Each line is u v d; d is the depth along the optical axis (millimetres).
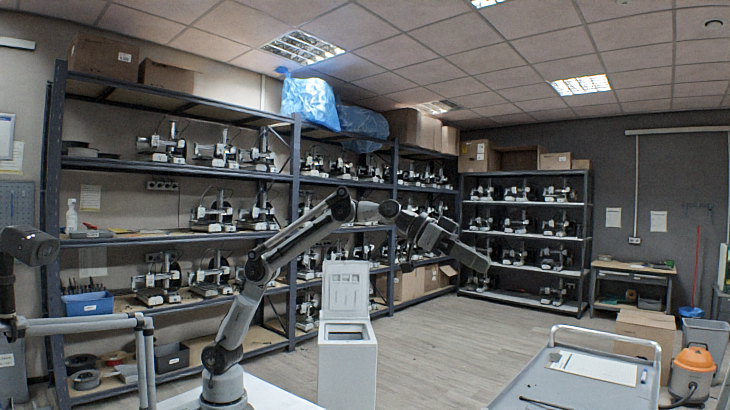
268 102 3901
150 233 2696
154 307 2525
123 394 2427
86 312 2178
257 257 794
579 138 5192
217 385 830
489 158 5437
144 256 3013
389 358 3347
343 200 753
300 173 3710
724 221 3959
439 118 5599
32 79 2328
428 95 4439
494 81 3828
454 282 5948
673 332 2626
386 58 3331
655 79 3336
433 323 4381
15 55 2217
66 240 2070
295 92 3579
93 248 2709
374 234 5327
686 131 4232
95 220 2718
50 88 2391
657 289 4484
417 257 5111
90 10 2351
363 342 1985
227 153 3190
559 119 5309
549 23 2490
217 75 3452
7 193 2244
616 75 3359
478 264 666
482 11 2407
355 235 5016
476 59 3261
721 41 2293
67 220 2291
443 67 3499
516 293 5527
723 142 3956
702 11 1970
